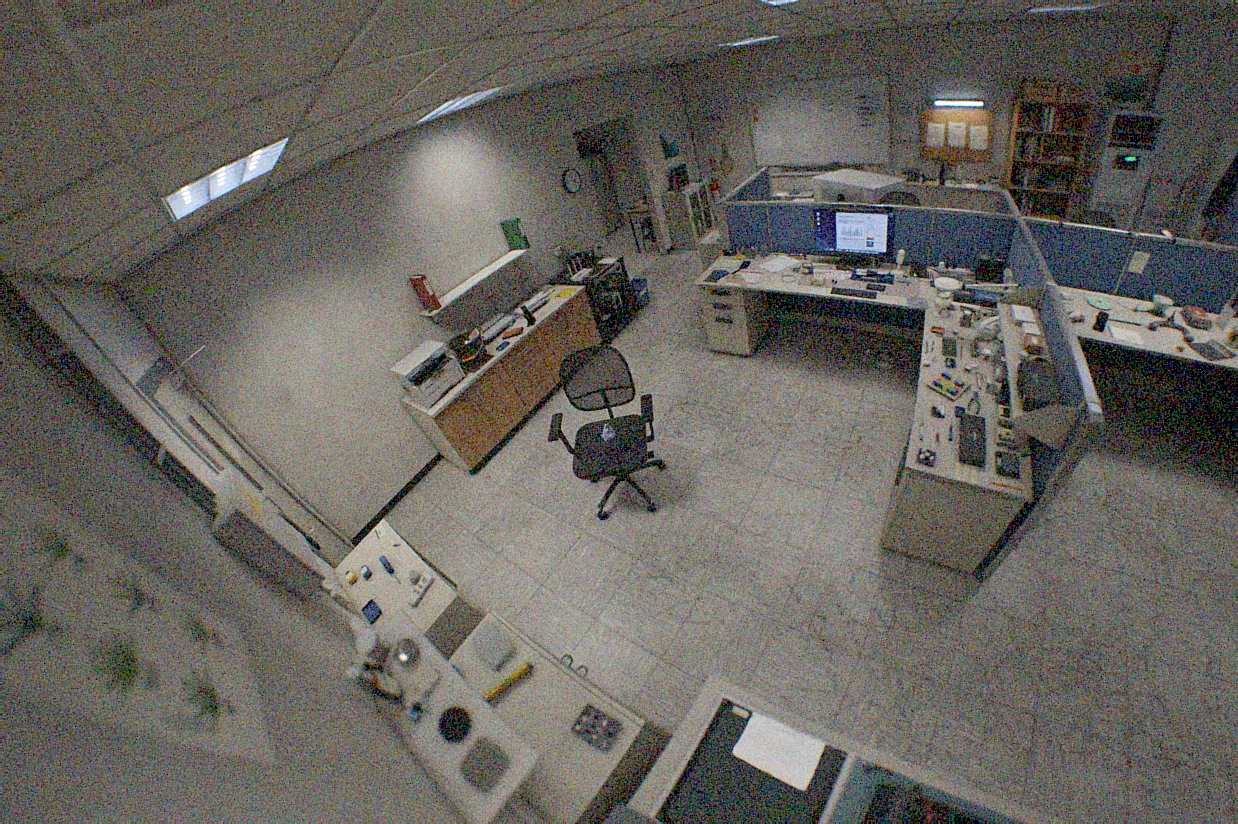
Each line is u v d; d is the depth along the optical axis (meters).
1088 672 1.106
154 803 0.219
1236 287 1.229
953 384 1.718
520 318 3.721
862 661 1.595
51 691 0.207
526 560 2.600
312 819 0.378
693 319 4.313
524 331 3.479
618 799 1.156
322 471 2.768
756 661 1.766
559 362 3.866
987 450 1.437
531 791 1.004
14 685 0.177
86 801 0.166
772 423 2.926
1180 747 0.734
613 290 4.745
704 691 1.149
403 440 3.319
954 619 1.561
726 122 5.315
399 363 2.987
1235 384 1.319
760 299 3.492
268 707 0.529
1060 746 0.972
